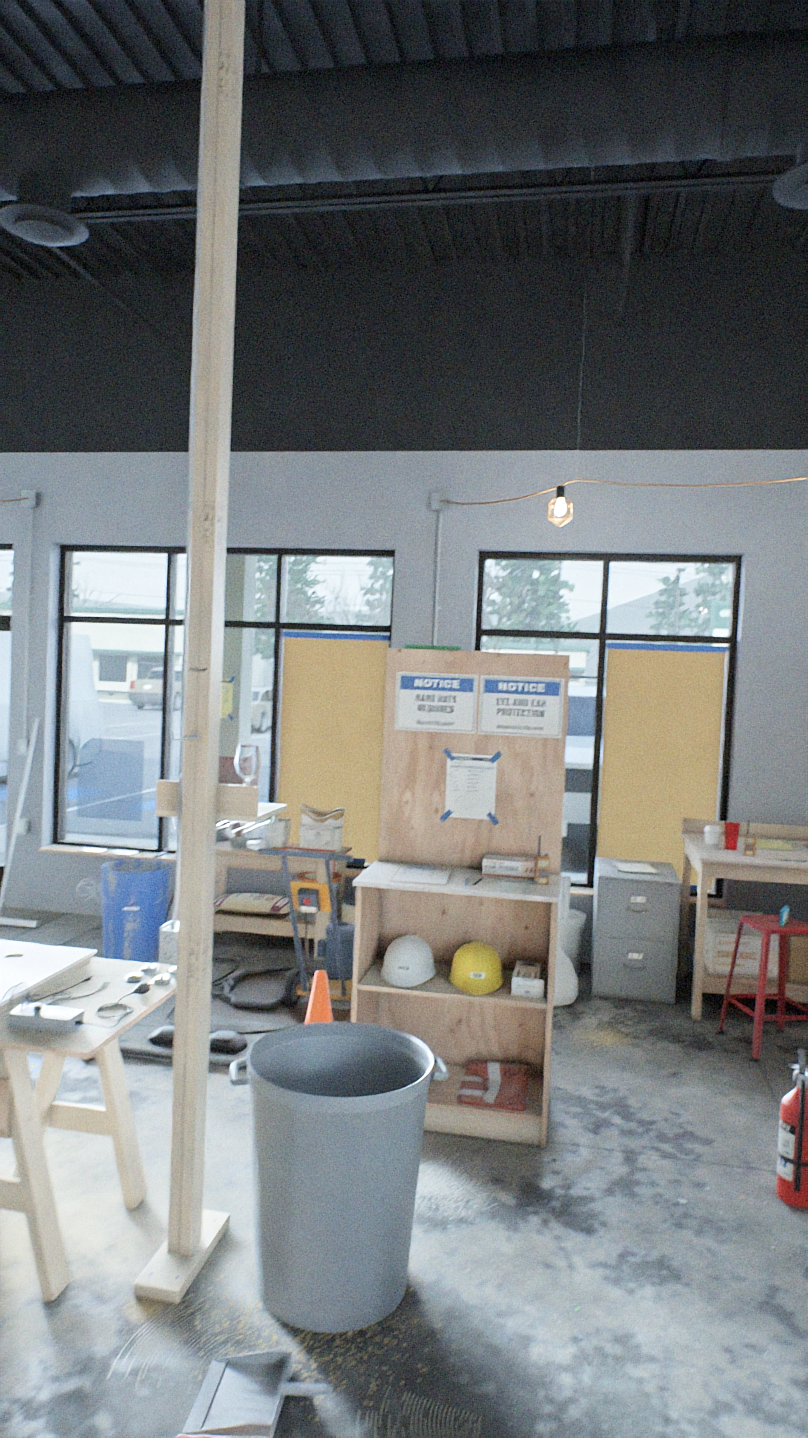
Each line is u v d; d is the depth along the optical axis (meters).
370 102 3.255
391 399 6.276
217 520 2.766
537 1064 4.063
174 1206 2.842
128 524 6.656
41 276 6.724
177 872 2.815
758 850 5.410
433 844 4.119
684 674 6.148
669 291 5.923
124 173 3.544
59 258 6.416
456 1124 3.750
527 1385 2.425
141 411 6.612
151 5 3.926
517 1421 2.306
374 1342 2.558
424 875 3.886
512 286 6.104
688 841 5.627
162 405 6.581
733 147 3.175
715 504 5.910
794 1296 2.829
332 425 6.357
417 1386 2.406
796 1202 3.321
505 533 6.161
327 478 6.375
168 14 3.922
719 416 5.889
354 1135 2.528
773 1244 3.092
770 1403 2.399
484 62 3.197
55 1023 2.637
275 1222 2.605
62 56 4.234
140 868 6.038
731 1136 3.831
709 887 6.160
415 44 4.098
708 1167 3.574
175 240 6.072
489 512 6.177
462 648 6.237
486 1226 3.125
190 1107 2.825
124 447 6.644
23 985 2.870
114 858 6.755
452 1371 2.463
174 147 3.436
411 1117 2.631
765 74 3.014
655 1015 5.212
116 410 6.647
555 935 3.634
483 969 3.795
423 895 4.134
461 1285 2.815
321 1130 2.521
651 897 5.423
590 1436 2.269
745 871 5.082
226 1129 3.711
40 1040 2.581
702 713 6.134
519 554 6.284
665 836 6.201
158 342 6.573
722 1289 2.848
